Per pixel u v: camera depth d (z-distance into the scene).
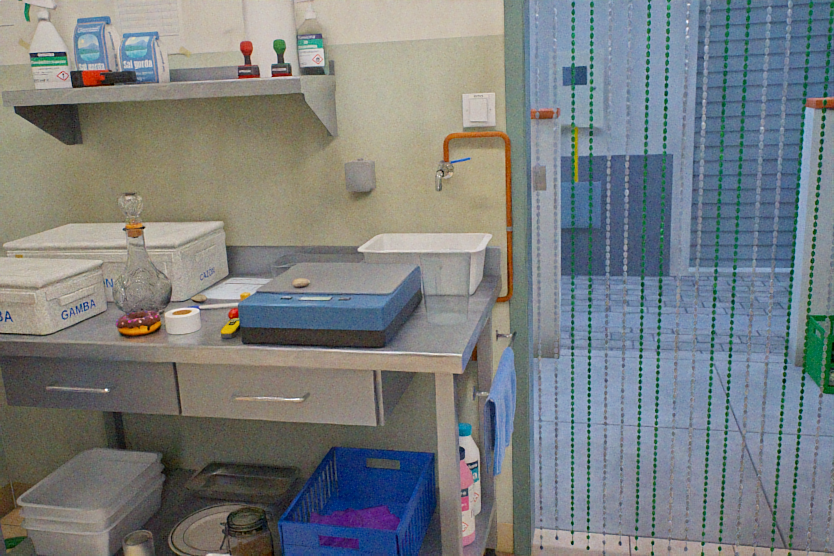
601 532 2.419
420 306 1.852
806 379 3.516
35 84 2.112
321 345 1.598
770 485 2.642
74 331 1.786
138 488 2.106
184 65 2.188
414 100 2.065
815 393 3.362
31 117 2.142
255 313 1.611
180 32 2.165
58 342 1.725
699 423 3.130
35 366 1.791
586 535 2.406
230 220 2.274
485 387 2.146
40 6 2.079
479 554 1.965
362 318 1.559
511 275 2.100
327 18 2.064
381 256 1.933
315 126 2.145
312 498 2.272
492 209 2.090
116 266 1.996
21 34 2.277
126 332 1.719
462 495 1.965
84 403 1.786
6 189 2.422
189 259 2.018
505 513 2.306
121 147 2.296
